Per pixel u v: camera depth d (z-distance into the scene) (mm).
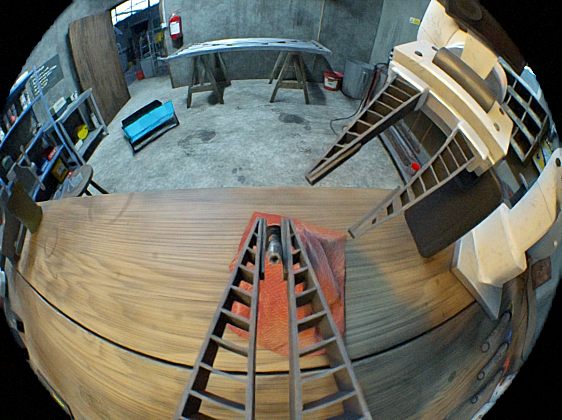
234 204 232
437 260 201
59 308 116
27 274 107
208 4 1306
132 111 2092
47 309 101
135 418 67
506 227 127
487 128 52
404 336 151
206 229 212
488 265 154
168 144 1623
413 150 1531
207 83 2451
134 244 194
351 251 207
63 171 1161
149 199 229
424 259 202
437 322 154
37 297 99
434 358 127
